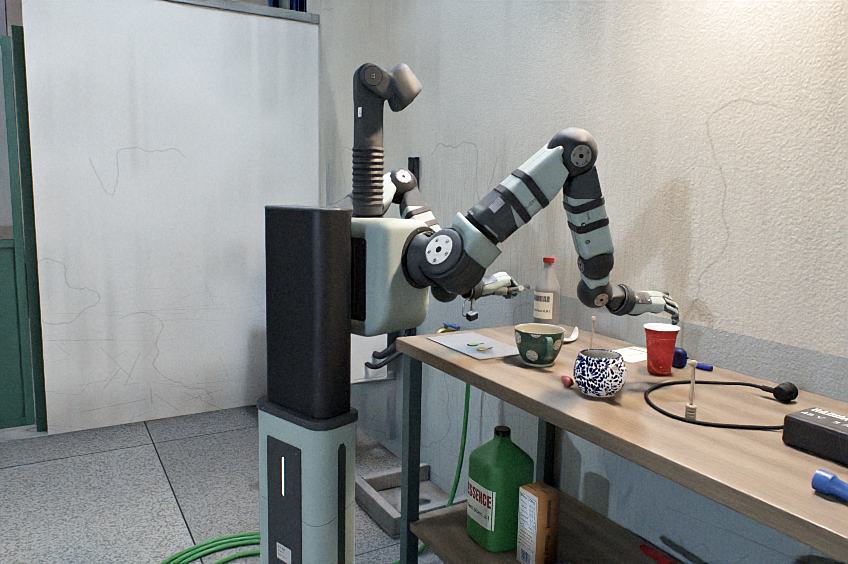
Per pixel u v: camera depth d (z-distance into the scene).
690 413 1.190
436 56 2.618
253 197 3.643
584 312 1.961
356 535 2.390
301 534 1.218
